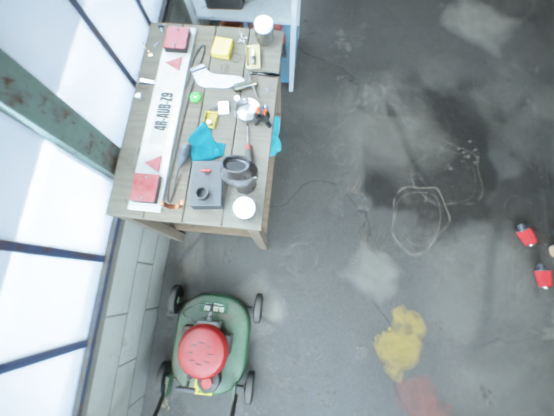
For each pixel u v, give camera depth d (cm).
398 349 184.5
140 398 175.3
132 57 142.1
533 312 188.1
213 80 134.1
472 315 188.2
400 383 180.4
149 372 183.1
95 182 124.5
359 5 239.1
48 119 91.9
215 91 133.4
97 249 130.1
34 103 86.2
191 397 179.9
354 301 190.8
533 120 216.3
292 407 178.2
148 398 180.0
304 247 198.4
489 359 182.6
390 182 207.2
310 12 238.0
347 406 178.0
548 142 212.5
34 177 94.2
